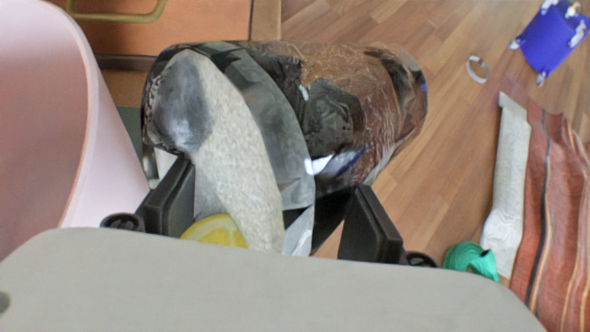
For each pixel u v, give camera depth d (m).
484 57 1.731
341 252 0.131
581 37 1.383
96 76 0.156
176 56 0.113
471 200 1.332
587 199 1.377
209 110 0.109
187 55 0.109
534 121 1.581
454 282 0.055
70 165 0.312
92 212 0.144
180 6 0.310
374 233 0.098
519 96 1.656
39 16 0.178
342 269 0.055
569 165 1.417
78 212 0.131
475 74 1.650
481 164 1.416
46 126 0.280
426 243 1.224
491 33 1.837
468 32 1.789
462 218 1.290
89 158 0.139
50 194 0.298
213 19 0.325
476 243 1.255
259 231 0.106
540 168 1.380
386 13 1.714
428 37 1.697
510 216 1.253
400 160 1.353
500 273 1.215
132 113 0.363
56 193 0.299
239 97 0.097
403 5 1.770
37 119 0.268
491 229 1.268
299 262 0.055
